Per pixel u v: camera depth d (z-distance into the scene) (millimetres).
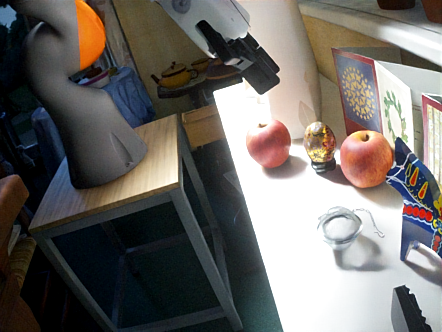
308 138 482
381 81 407
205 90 1651
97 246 1764
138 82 1869
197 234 903
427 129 317
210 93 1654
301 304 336
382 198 426
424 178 275
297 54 505
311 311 325
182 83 1739
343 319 305
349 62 472
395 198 418
